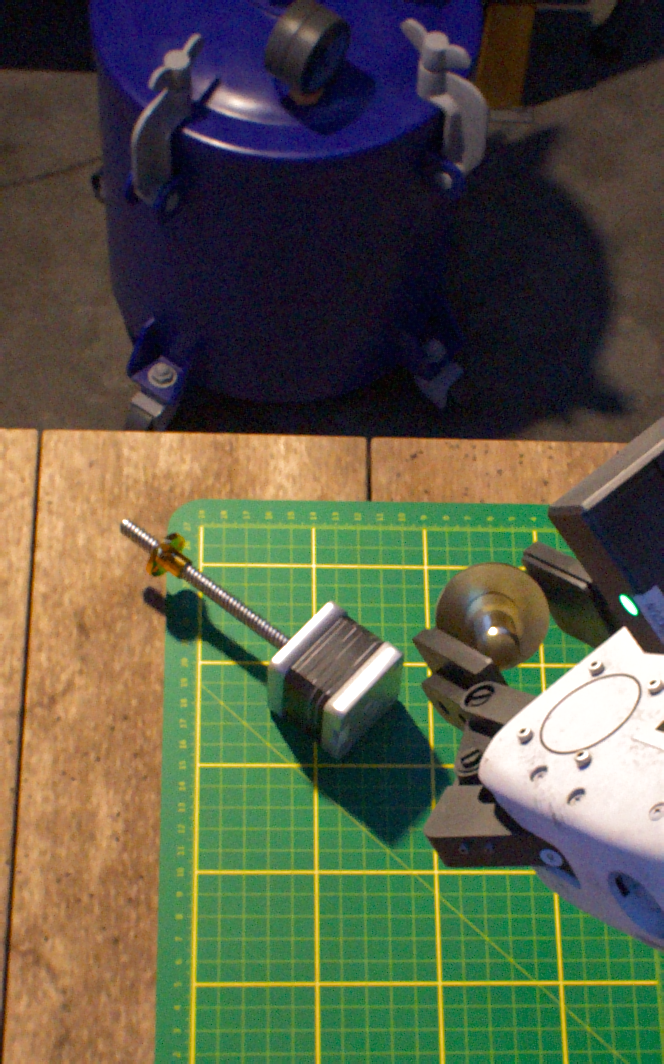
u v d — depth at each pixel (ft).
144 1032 3.262
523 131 7.822
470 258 7.558
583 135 7.836
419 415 7.261
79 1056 3.239
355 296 6.654
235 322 6.697
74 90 7.738
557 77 7.944
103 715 3.483
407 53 6.234
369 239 6.459
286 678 3.381
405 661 3.556
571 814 1.989
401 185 6.341
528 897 3.394
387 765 3.473
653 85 7.964
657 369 7.419
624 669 2.098
